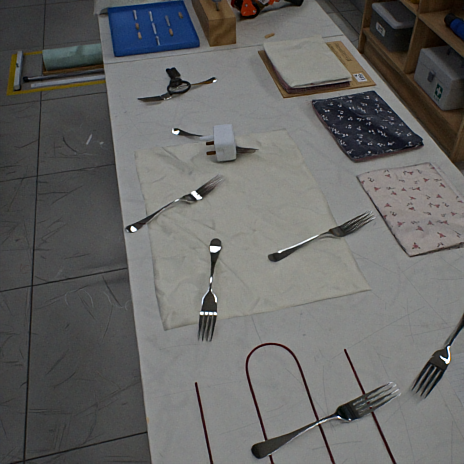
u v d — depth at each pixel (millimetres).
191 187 968
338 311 772
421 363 711
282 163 1015
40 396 1501
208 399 677
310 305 780
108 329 1658
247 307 777
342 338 739
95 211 2038
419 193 945
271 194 952
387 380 694
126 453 1385
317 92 1192
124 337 1636
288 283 808
